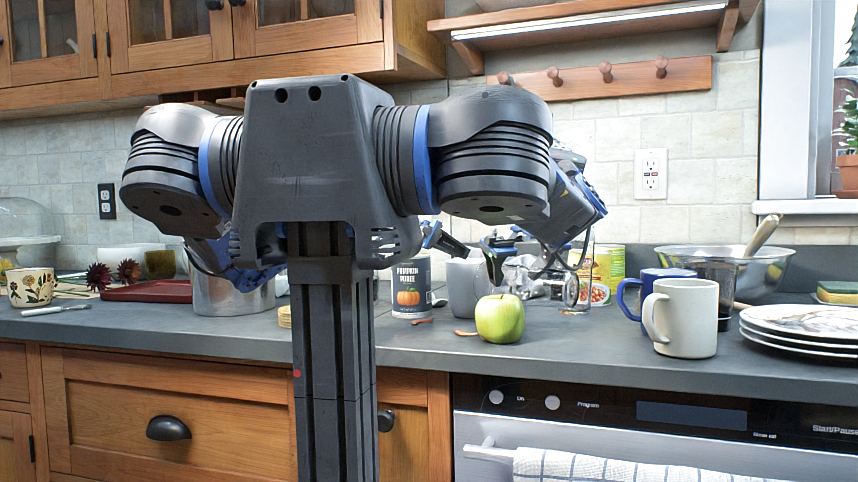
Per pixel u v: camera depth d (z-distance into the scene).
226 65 1.323
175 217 0.591
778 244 1.265
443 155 0.507
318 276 0.540
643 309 0.781
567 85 1.369
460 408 0.887
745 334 0.836
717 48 1.255
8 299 1.424
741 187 1.279
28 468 1.239
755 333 0.854
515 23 1.205
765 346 0.845
